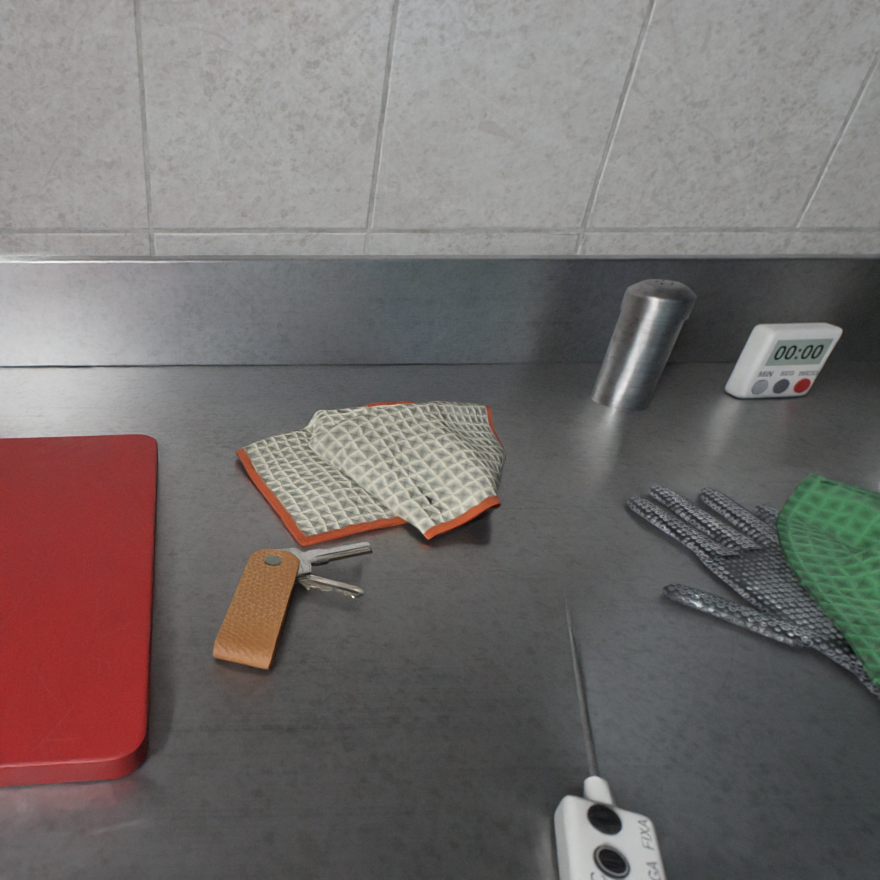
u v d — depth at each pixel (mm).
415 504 385
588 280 579
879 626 303
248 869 217
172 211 554
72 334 597
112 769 240
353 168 538
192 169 535
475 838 226
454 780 245
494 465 416
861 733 263
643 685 285
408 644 306
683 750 256
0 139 520
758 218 568
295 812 234
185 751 255
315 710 273
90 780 243
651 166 542
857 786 243
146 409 534
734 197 558
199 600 332
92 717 251
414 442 412
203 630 313
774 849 223
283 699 278
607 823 212
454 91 508
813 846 224
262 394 561
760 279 582
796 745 259
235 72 497
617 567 356
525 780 245
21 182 538
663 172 545
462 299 587
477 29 485
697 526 384
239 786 243
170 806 236
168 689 282
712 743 259
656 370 515
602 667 294
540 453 470
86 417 520
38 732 245
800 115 523
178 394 561
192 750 256
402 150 531
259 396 558
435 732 263
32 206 549
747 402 549
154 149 526
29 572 327
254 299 582
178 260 562
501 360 622
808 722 268
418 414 426
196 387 574
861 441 487
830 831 228
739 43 493
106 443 449
